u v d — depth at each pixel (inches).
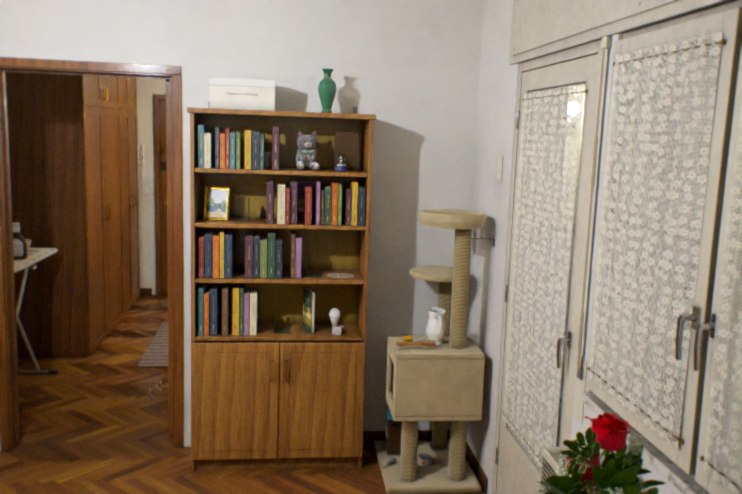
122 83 259.80
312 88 153.39
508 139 135.34
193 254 143.49
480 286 153.05
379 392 165.38
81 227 215.76
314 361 148.64
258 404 148.74
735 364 64.79
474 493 145.50
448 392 141.63
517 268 129.00
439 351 142.00
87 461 154.13
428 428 168.01
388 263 160.99
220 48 150.16
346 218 147.30
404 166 158.06
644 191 81.05
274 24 150.59
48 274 216.82
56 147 211.57
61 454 157.07
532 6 120.84
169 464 153.67
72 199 214.27
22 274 216.02
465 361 141.03
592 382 94.51
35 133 210.38
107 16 146.90
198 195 148.20
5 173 151.41
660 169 77.56
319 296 159.31
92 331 224.56
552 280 112.06
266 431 149.81
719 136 67.86
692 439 71.69
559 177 109.61
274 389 148.79
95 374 207.11
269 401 149.06
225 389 147.50
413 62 154.86
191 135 139.97
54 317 218.94
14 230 186.25
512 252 130.84
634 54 84.71
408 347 143.94
